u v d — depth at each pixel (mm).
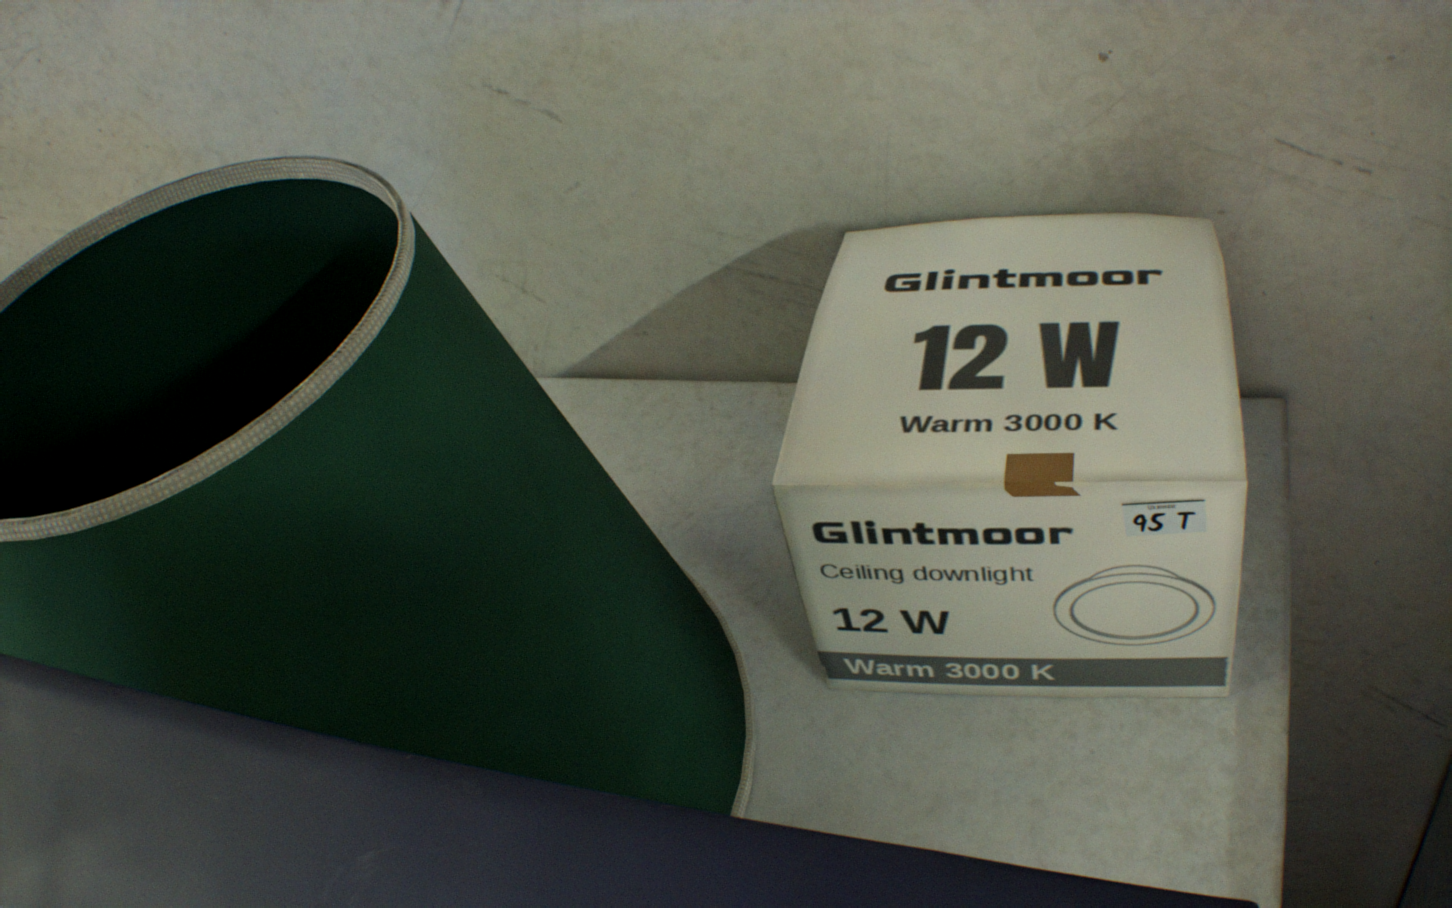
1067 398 373
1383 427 485
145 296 391
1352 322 458
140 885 137
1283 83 406
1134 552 362
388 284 300
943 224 445
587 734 344
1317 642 572
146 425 421
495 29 471
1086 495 353
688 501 505
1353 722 602
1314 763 630
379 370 293
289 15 487
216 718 153
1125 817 374
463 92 493
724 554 482
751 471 511
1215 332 380
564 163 504
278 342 427
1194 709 396
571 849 132
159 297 395
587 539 355
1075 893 118
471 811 137
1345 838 667
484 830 135
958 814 387
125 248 376
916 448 370
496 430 327
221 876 137
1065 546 365
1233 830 363
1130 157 441
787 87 458
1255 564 430
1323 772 633
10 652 288
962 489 358
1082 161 447
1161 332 385
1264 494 451
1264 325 470
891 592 390
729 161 485
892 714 418
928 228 445
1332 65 396
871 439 376
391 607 299
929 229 445
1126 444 356
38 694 162
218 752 149
